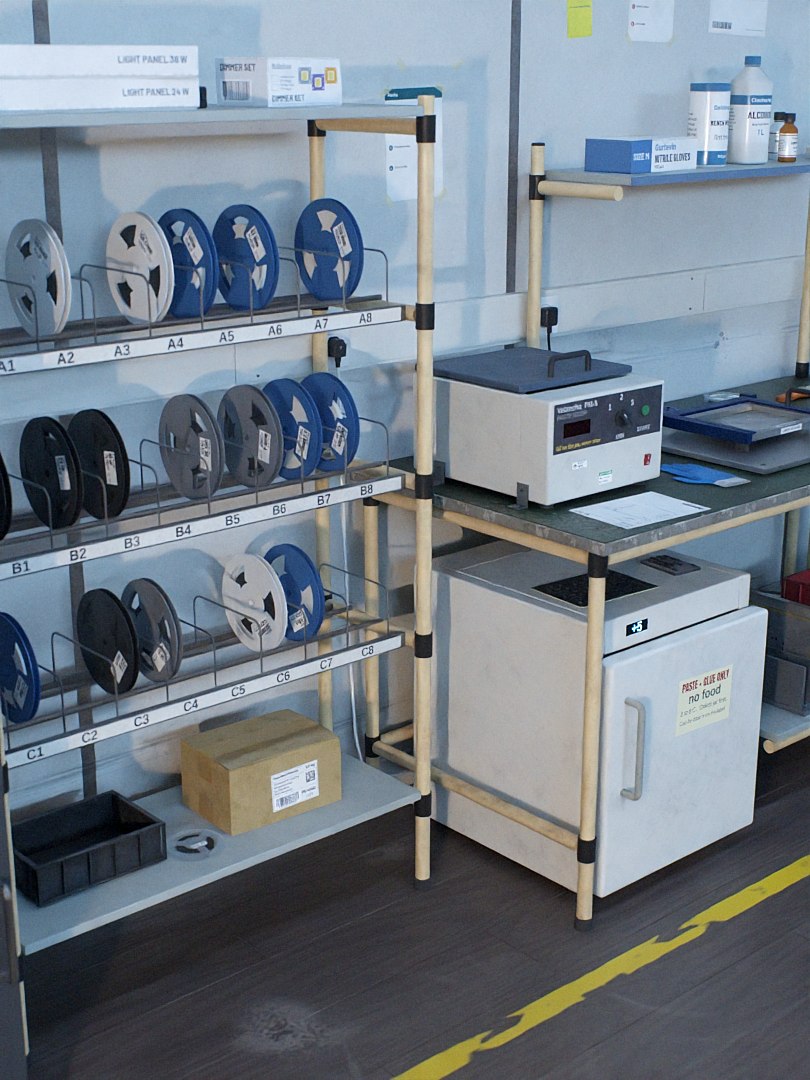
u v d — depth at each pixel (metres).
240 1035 2.563
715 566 3.116
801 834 3.231
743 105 3.375
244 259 2.591
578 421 2.789
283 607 2.723
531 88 3.240
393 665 3.351
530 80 3.233
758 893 3.000
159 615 2.602
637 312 3.572
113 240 2.504
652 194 3.561
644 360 3.673
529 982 2.712
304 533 3.104
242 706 3.098
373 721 3.237
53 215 2.591
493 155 3.212
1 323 2.574
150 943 2.830
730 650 3.004
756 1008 2.638
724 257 3.784
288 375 2.952
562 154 3.342
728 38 3.614
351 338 3.032
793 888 3.021
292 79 2.485
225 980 2.716
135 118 2.232
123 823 2.753
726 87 3.282
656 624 2.910
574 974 2.736
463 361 3.010
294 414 2.714
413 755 3.437
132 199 2.683
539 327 3.302
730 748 3.080
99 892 2.583
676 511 2.798
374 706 3.228
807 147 3.645
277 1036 2.561
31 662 2.428
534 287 3.271
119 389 2.715
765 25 3.689
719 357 3.859
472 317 3.233
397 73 3.000
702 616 3.001
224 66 2.501
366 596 3.161
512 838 3.067
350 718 3.301
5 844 2.114
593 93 3.363
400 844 3.188
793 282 3.941
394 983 2.708
